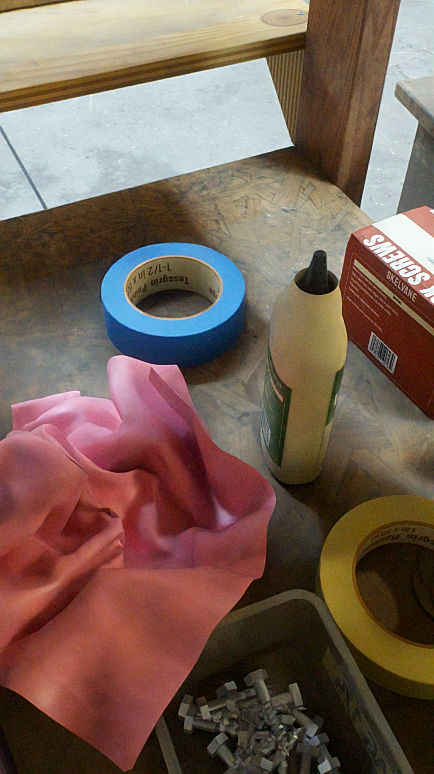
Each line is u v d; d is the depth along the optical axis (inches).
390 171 45.24
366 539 16.89
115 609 13.97
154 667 13.37
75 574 15.07
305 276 15.18
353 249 20.69
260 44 26.70
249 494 17.76
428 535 17.41
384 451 19.82
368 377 21.68
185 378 21.58
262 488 17.57
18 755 14.60
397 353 20.64
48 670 13.17
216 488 17.91
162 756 14.61
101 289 22.15
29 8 28.34
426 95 31.30
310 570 17.39
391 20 24.36
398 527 17.29
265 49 26.94
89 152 46.43
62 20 27.62
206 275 23.30
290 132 31.34
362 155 28.10
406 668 14.89
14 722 15.02
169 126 48.77
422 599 16.92
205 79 53.45
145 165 45.46
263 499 17.51
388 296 20.01
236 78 53.60
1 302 23.79
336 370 15.67
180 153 46.46
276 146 47.15
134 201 27.78
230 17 27.98
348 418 20.59
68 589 14.79
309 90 28.18
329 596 15.93
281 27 27.40
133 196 28.01
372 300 20.76
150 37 26.69
